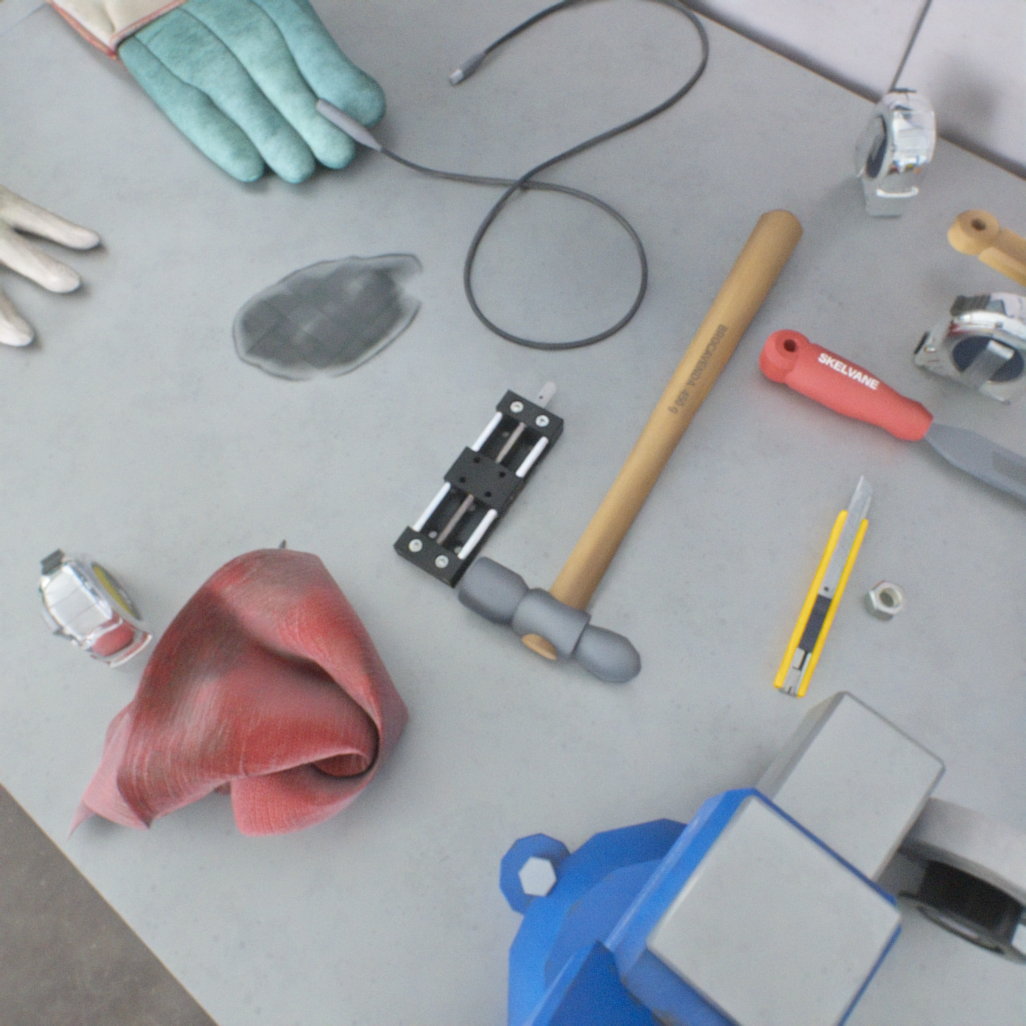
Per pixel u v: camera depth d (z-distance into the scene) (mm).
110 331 577
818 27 635
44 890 1264
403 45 669
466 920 432
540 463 525
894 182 556
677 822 434
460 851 444
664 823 432
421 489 524
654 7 674
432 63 661
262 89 623
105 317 582
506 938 428
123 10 659
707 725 464
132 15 657
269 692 422
